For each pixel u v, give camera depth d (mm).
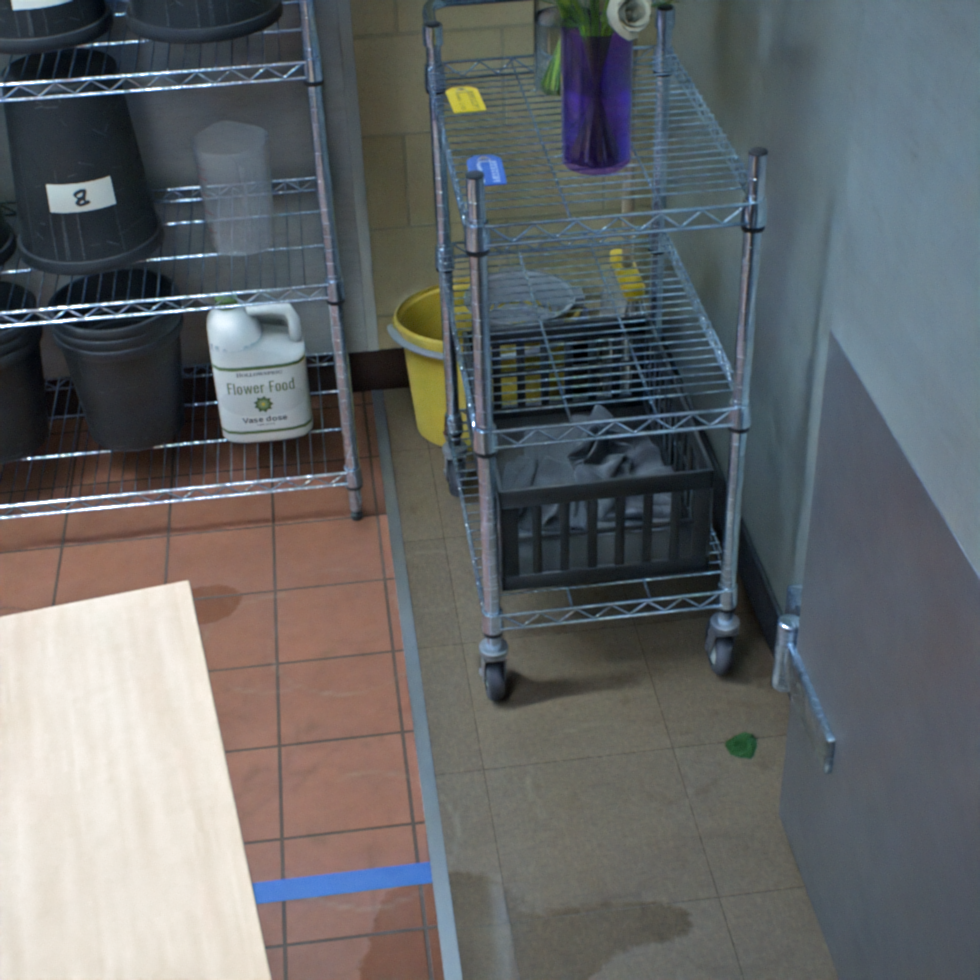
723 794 2480
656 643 2770
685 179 3079
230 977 1079
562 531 2525
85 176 2747
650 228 2843
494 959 2240
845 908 2112
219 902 1132
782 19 2346
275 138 3108
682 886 2335
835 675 2051
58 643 1364
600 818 2447
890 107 1658
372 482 3186
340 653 2773
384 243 3270
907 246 1649
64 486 3206
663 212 2161
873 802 1945
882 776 1900
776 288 2520
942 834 1713
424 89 3092
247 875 1151
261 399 3041
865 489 1857
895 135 1652
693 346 3154
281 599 2897
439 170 2716
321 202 2696
